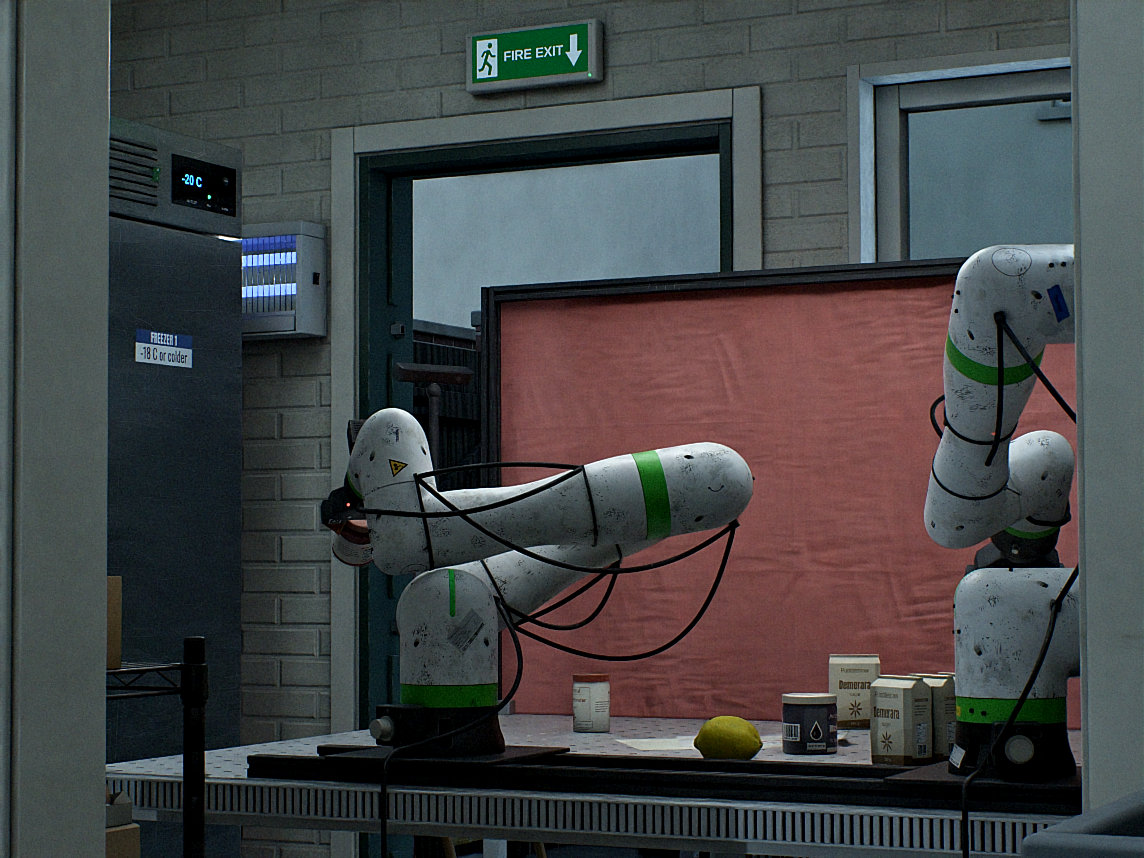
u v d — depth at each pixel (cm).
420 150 551.2
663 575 438.2
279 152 569.3
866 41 502.4
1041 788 272.7
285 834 559.8
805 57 508.5
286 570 563.0
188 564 506.9
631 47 527.6
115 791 328.4
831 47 505.9
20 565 206.9
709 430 436.2
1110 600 162.0
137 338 492.7
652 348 441.7
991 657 281.9
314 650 558.4
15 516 207.3
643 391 442.1
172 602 501.3
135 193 494.2
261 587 566.0
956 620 287.2
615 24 529.7
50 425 210.9
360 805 310.7
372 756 314.5
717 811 288.5
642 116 524.0
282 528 564.0
